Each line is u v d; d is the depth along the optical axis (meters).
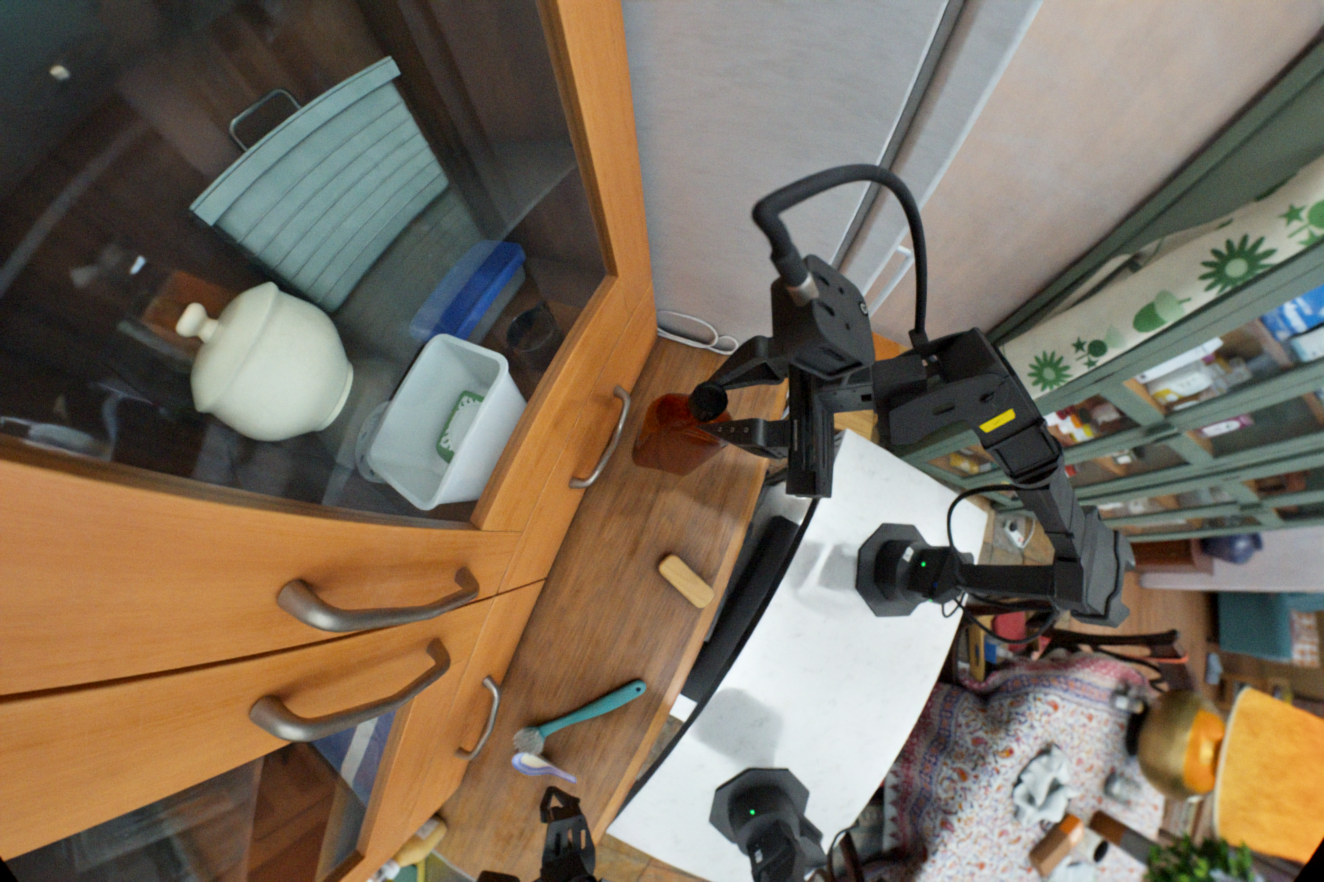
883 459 0.607
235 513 0.066
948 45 0.099
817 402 0.177
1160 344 0.219
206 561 0.053
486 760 0.336
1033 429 0.114
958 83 0.114
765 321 0.487
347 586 0.126
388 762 0.163
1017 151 0.356
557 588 0.458
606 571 0.465
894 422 0.162
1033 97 0.253
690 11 0.149
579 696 0.388
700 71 0.196
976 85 0.108
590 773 0.332
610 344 0.407
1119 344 0.285
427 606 0.158
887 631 0.473
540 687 0.394
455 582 0.234
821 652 0.477
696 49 0.178
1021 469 0.136
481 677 0.320
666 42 0.178
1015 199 0.441
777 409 0.546
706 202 0.333
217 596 0.056
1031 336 0.506
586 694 0.389
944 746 0.454
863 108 0.170
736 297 0.466
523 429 0.292
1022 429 0.119
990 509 1.183
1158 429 0.304
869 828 0.438
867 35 0.120
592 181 0.240
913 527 0.537
